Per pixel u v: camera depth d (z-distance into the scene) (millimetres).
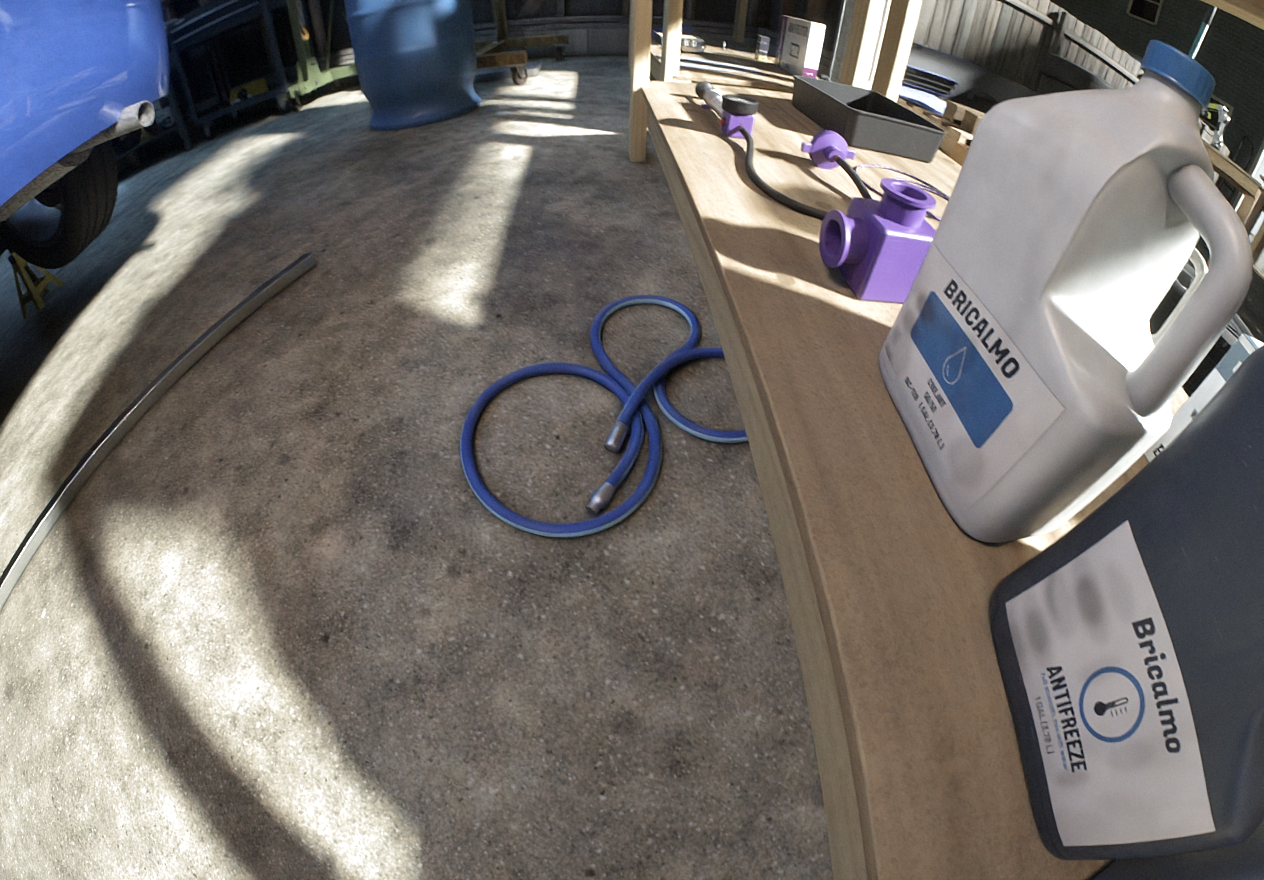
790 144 680
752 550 459
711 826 303
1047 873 119
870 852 152
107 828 195
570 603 422
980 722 180
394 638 390
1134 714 103
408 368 605
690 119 738
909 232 335
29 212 609
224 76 1935
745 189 532
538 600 422
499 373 601
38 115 225
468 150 1166
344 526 457
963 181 209
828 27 1665
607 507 486
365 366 608
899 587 230
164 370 575
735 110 632
